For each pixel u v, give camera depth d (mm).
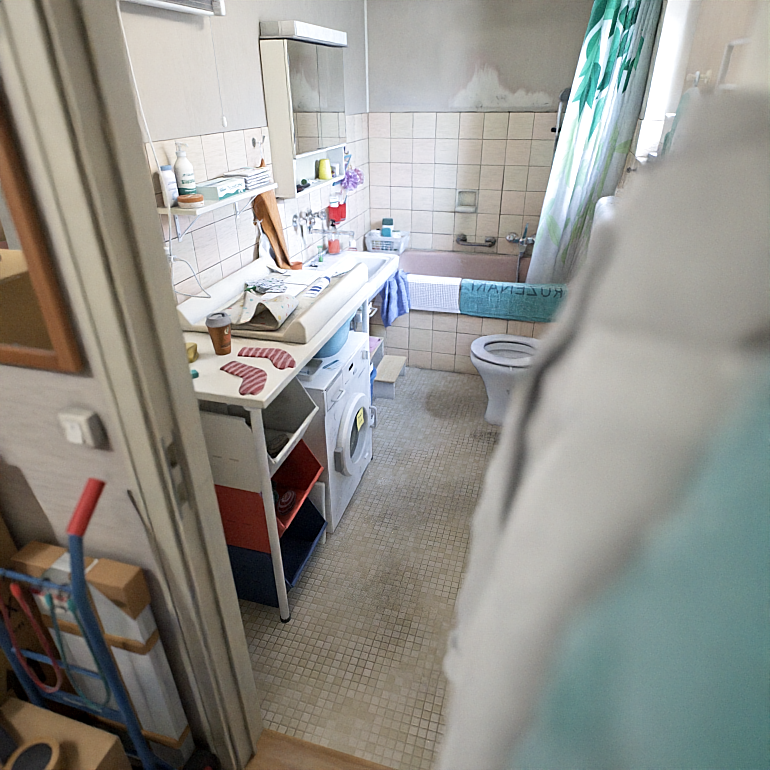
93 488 960
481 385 3360
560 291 3076
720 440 139
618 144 2680
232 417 1557
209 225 2051
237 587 1930
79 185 733
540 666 323
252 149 2274
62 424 955
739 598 105
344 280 2070
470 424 2973
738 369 266
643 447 277
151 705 1293
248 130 2226
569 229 2969
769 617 96
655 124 2446
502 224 3667
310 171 2831
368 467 2646
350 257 3098
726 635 103
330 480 2111
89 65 708
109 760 1150
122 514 1078
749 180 264
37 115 702
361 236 3776
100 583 1087
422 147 3582
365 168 3671
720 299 282
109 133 746
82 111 706
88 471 1043
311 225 2709
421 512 2362
